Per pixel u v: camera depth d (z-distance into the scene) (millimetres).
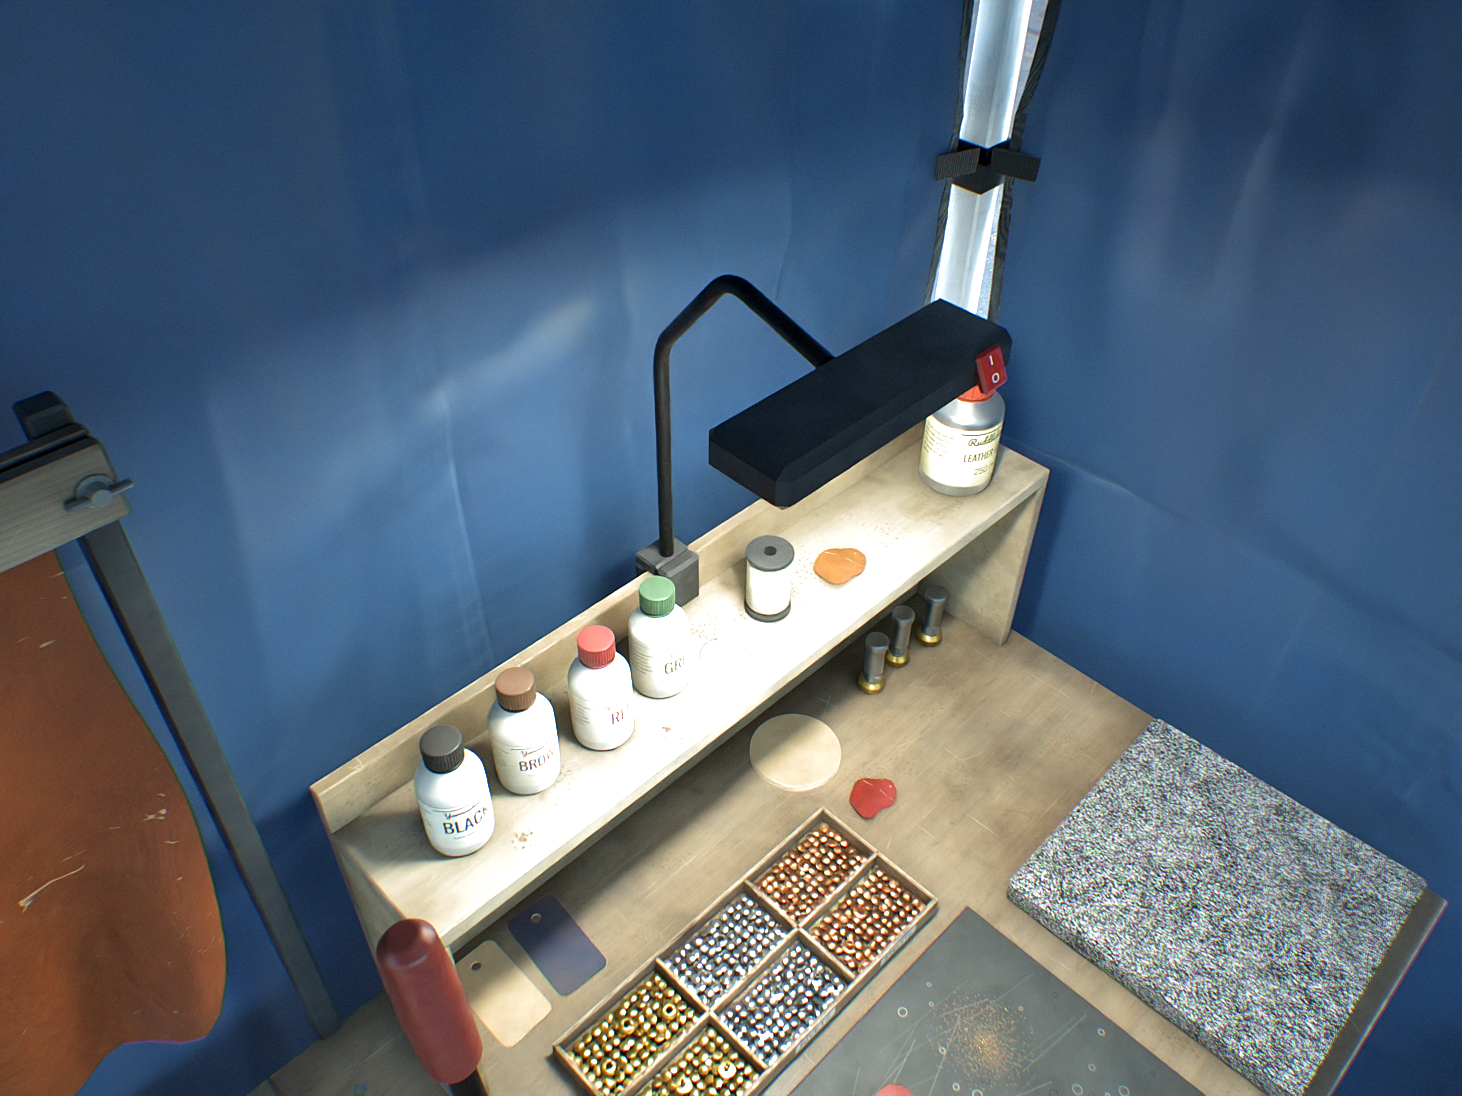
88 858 714
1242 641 1266
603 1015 1006
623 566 1117
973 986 1031
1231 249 1055
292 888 1016
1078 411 1257
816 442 589
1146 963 1022
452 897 812
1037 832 1156
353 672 945
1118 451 1253
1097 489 1303
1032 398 1286
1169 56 1009
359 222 734
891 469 1180
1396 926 1053
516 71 767
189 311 684
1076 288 1178
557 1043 969
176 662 689
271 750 908
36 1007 731
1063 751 1232
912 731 1249
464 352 859
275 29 642
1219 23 969
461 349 855
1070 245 1159
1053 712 1271
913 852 1137
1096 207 1126
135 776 690
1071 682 1304
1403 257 945
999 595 1304
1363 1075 1429
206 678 826
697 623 1013
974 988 1029
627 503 1072
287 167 684
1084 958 1056
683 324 799
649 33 825
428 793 792
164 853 731
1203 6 970
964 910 1086
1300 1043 971
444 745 780
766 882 1097
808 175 1004
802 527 1111
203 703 836
